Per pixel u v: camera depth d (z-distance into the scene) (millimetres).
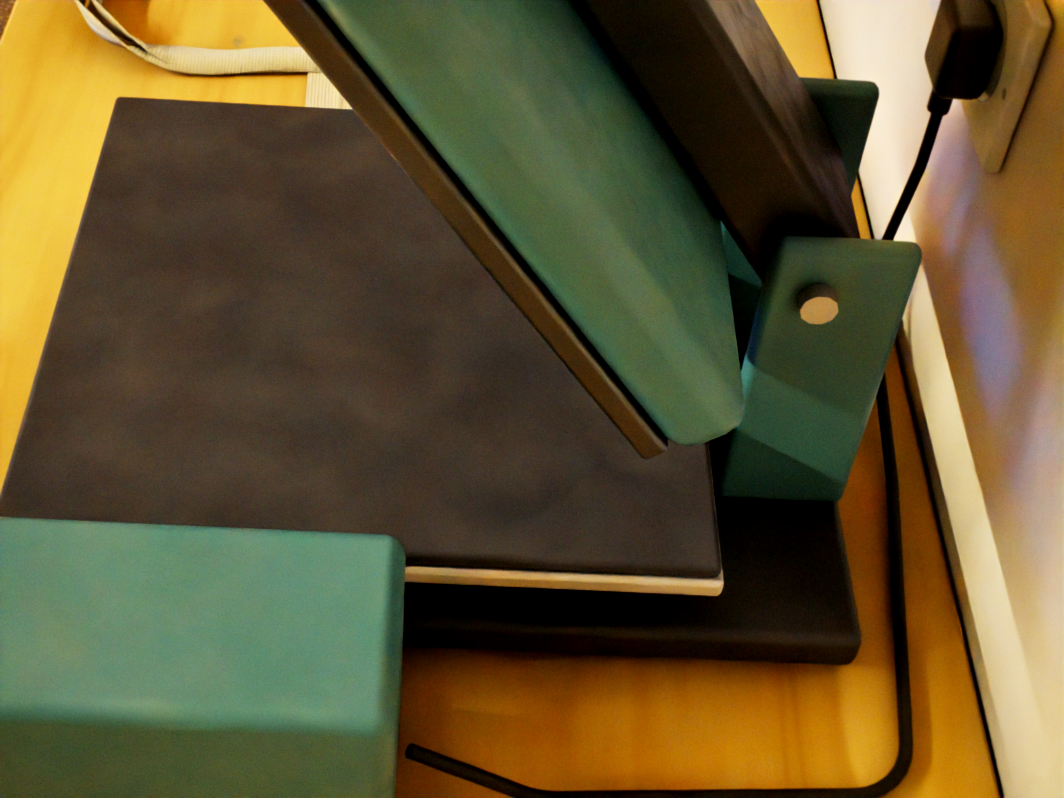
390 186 818
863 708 727
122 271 763
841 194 697
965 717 727
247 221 793
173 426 697
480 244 535
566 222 523
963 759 711
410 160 510
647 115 627
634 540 668
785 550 749
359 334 743
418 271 775
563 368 736
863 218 968
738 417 596
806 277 663
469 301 763
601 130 563
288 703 566
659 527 674
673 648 719
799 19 1115
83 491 669
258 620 589
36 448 683
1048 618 663
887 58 952
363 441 697
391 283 768
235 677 572
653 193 592
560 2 577
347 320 749
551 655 736
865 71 1001
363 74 487
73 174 952
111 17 1025
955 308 803
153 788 593
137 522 659
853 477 823
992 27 722
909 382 875
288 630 587
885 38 958
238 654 579
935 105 764
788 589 733
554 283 544
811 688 732
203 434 694
